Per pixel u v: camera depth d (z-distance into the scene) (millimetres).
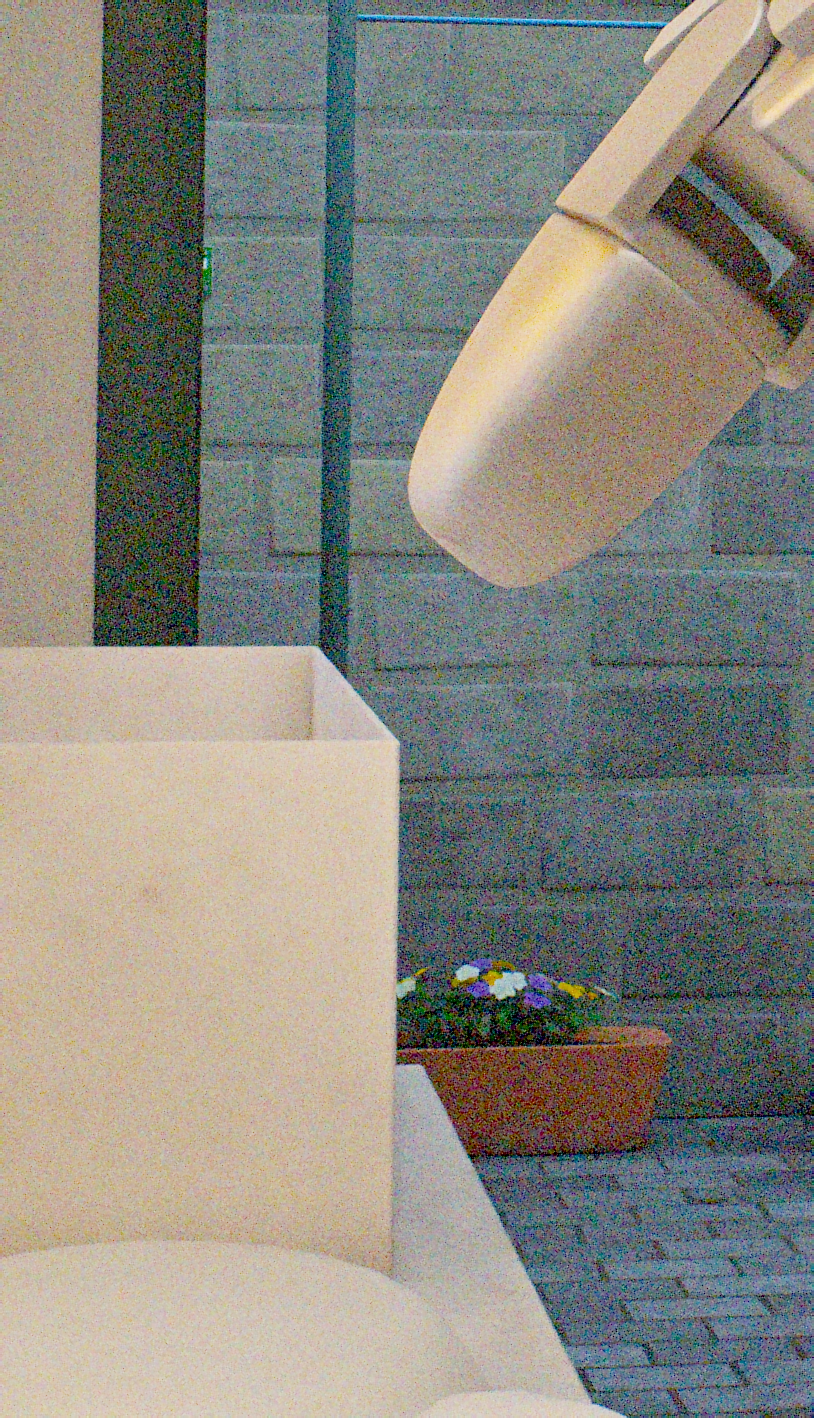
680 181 382
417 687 6566
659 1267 5542
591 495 369
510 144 6623
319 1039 1542
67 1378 1211
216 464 6515
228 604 6511
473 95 6614
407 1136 1883
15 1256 1377
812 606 6696
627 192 367
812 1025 6672
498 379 367
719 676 6663
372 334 6570
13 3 3054
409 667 6562
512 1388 1427
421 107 6597
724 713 6661
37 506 3046
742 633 6669
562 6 6648
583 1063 6306
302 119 6560
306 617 6534
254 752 1540
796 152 365
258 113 6546
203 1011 1534
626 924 6618
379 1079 1546
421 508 371
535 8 6639
